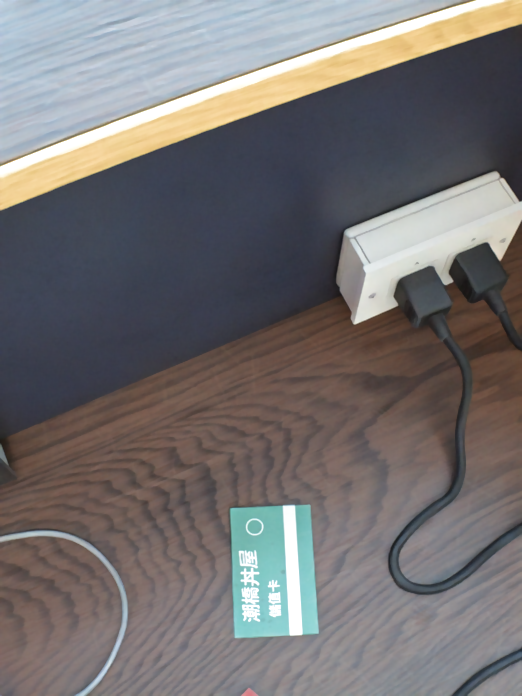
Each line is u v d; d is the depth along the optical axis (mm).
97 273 450
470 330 621
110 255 440
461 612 541
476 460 582
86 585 544
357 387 602
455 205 543
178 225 445
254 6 330
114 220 414
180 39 322
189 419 591
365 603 543
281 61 319
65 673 521
